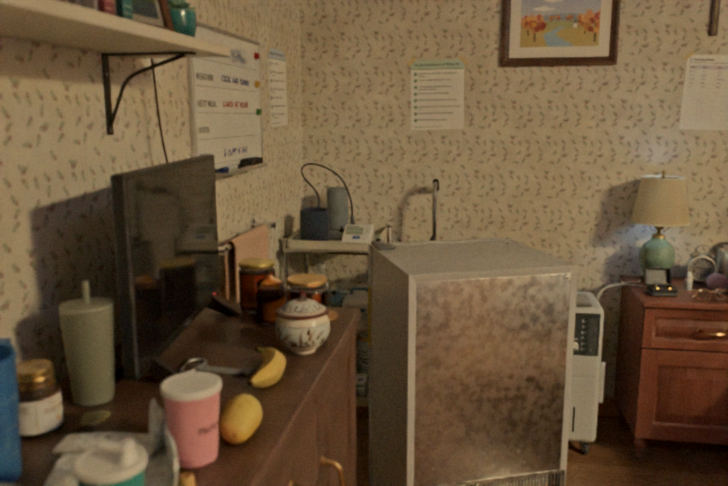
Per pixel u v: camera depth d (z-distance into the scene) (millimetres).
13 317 1090
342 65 2767
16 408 845
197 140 1761
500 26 2636
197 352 1315
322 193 2881
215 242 1574
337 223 2719
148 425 1004
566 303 1829
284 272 2552
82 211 1273
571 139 2668
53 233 1187
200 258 1445
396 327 1852
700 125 2577
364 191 2848
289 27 2610
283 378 1183
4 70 1053
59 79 1192
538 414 1873
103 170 1340
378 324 2057
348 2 2717
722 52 2520
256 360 1271
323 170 2861
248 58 2130
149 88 1517
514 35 2626
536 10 2596
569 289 1824
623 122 2624
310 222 2506
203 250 1469
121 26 978
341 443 1488
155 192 1157
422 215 2825
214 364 1251
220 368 1224
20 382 947
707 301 2322
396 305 1842
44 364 983
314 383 1164
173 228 1258
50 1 815
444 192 2792
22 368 969
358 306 2533
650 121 2606
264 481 893
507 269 1773
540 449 1895
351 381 1583
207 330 1450
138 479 726
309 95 2813
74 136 1241
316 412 1236
